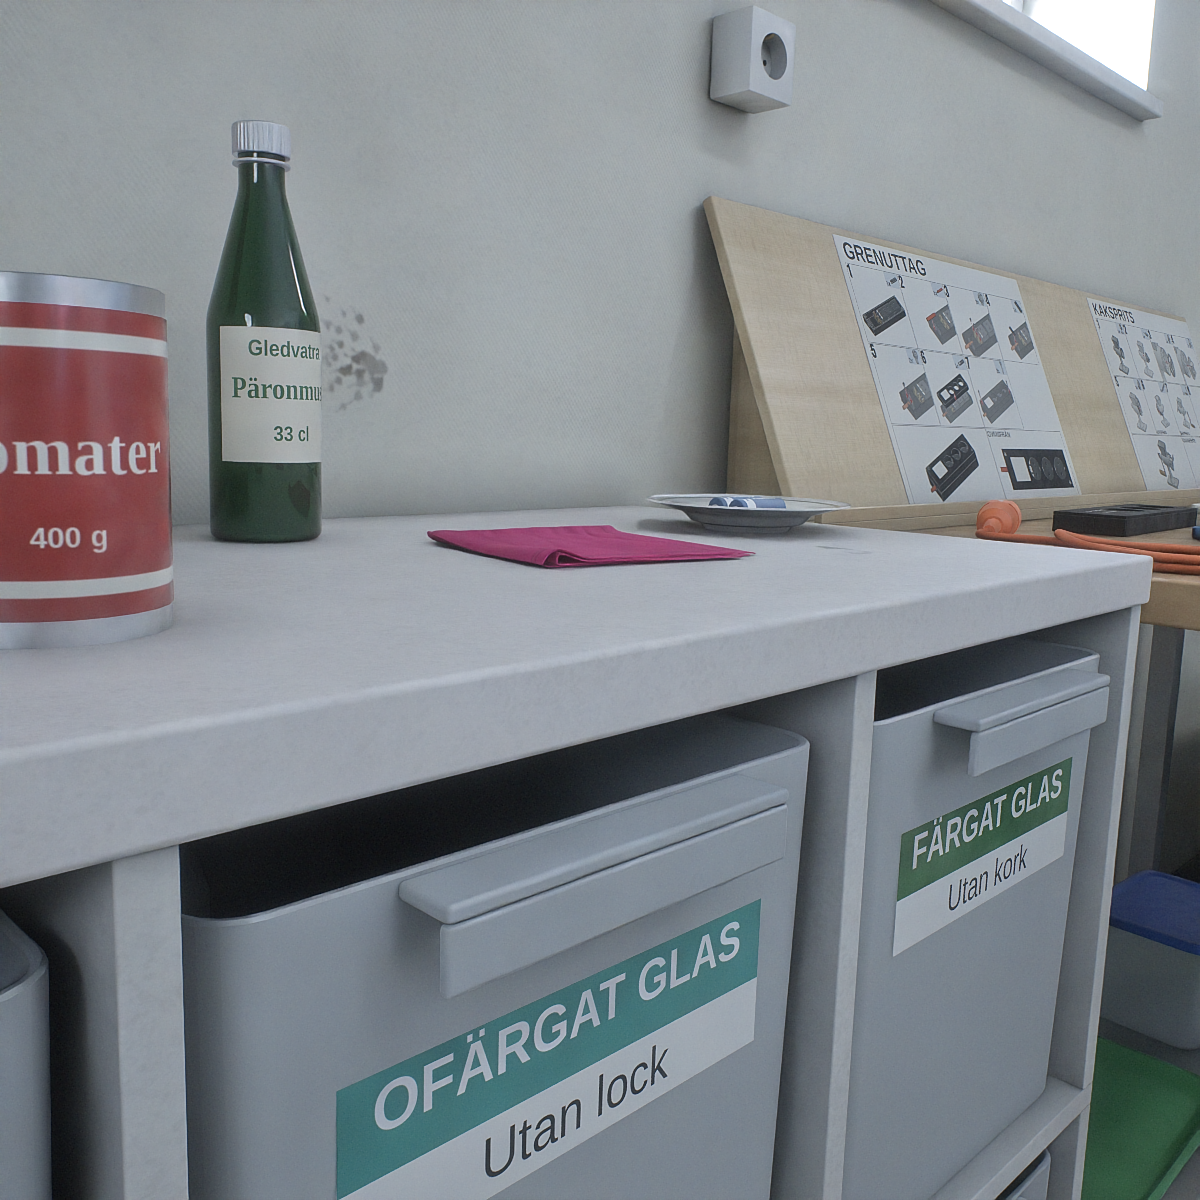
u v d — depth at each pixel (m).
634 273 0.974
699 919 0.430
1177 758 2.206
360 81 0.765
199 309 0.706
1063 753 0.664
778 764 0.452
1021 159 1.445
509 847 0.351
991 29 1.330
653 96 0.964
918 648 0.495
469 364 0.861
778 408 0.991
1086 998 0.730
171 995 0.269
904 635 0.485
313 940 0.305
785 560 0.610
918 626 0.493
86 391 0.327
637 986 0.408
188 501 0.716
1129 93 1.577
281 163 0.606
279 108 0.727
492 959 0.320
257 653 0.333
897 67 1.220
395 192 0.795
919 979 0.572
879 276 1.182
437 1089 0.345
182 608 0.405
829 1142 0.505
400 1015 0.331
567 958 0.379
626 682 0.362
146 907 0.261
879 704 0.808
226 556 0.557
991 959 0.633
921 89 1.259
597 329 0.951
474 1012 0.352
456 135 0.826
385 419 0.813
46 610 0.329
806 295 1.073
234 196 0.713
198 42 0.685
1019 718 0.556
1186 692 2.194
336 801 0.289
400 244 0.804
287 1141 0.309
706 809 0.391
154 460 0.351
